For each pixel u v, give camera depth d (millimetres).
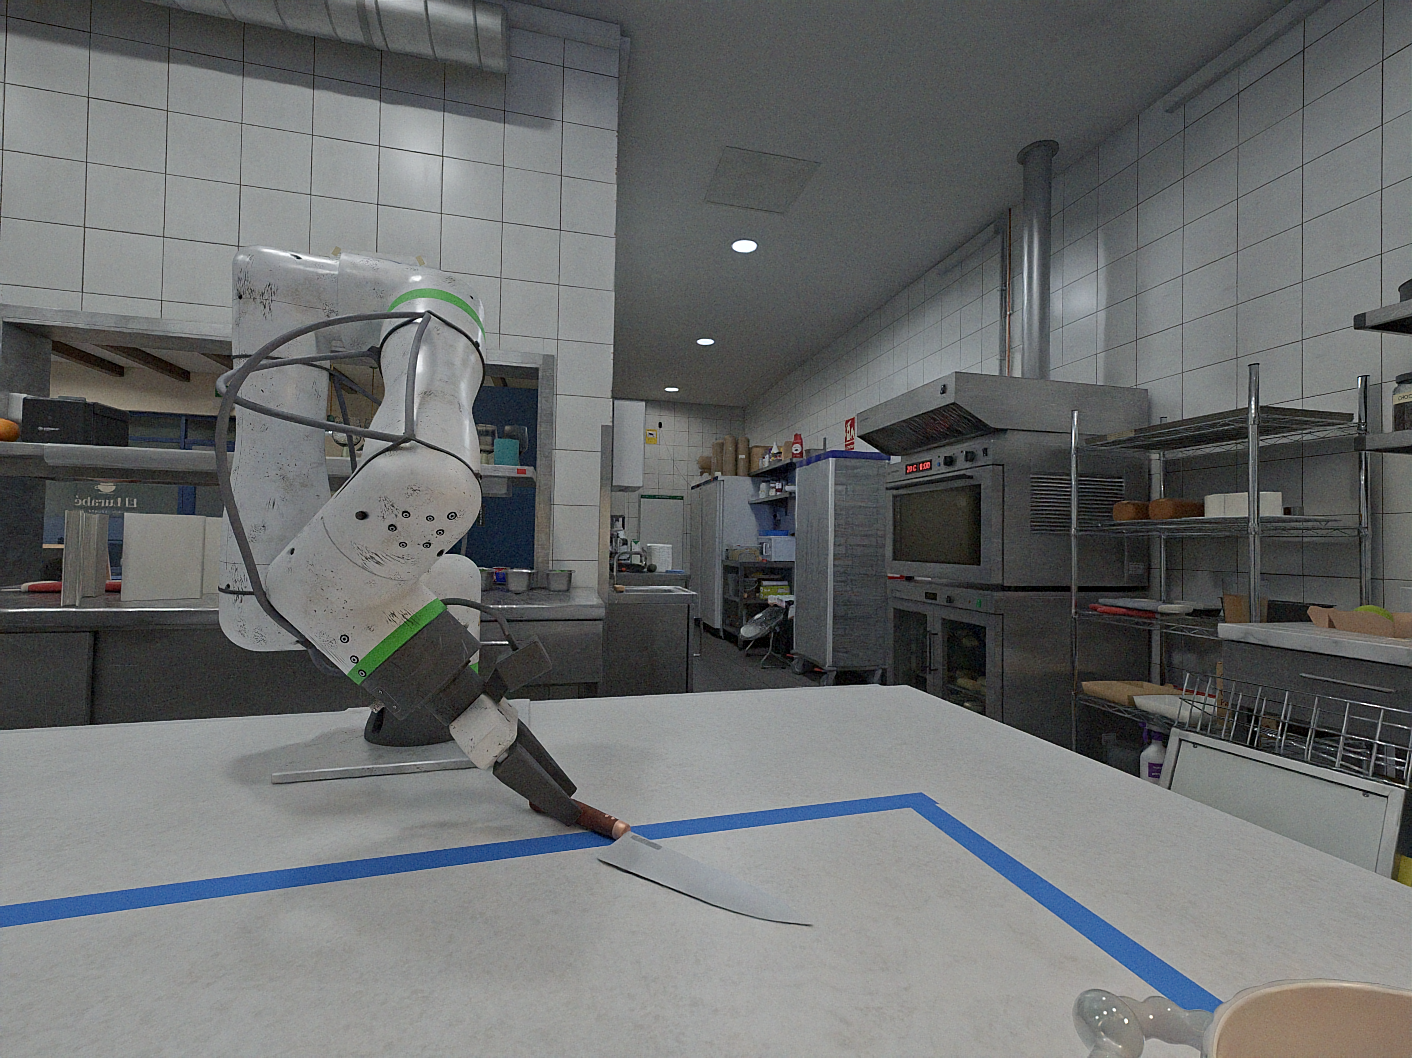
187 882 502
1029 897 500
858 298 4670
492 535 3788
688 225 3645
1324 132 2021
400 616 554
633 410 2291
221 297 1931
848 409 5317
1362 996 240
